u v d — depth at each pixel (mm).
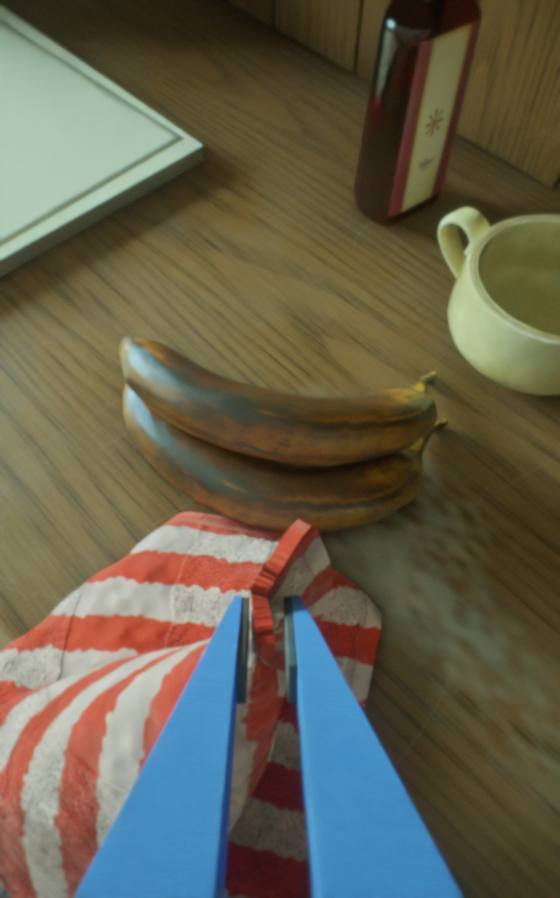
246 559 286
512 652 286
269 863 236
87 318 383
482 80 436
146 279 400
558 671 282
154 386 293
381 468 302
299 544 161
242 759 166
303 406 284
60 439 340
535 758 264
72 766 190
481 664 283
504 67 419
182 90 504
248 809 247
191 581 280
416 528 316
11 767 210
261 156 462
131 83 508
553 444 341
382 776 95
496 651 286
